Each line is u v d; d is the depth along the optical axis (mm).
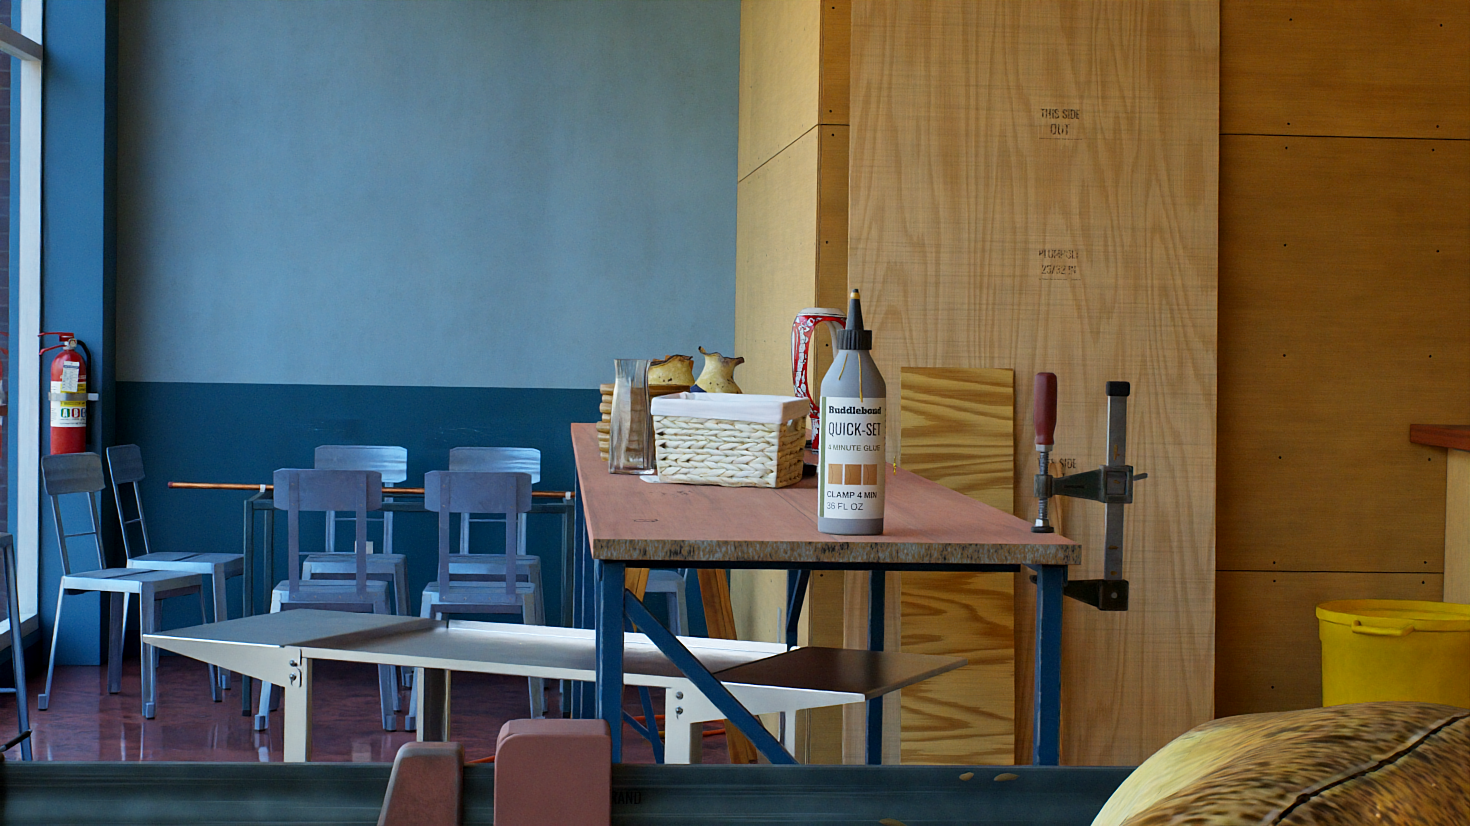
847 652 4227
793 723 4271
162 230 9920
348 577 9235
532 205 10020
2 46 9042
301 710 4173
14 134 9571
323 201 9961
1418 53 7150
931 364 6986
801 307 7415
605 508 3694
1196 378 7039
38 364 9582
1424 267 7175
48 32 9566
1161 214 7044
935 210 6998
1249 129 7124
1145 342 7031
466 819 1355
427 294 10004
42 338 9608
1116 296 7029
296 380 9980
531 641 4428
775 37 8426
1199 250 7050
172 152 9911
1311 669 7197
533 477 9694
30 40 9336
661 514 3598
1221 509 7160
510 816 1334
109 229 9737
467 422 10035
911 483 4411
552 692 9189
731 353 10100
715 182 10069
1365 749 462
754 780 1365
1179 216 7048
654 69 10034
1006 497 6944
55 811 1339
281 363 9974
